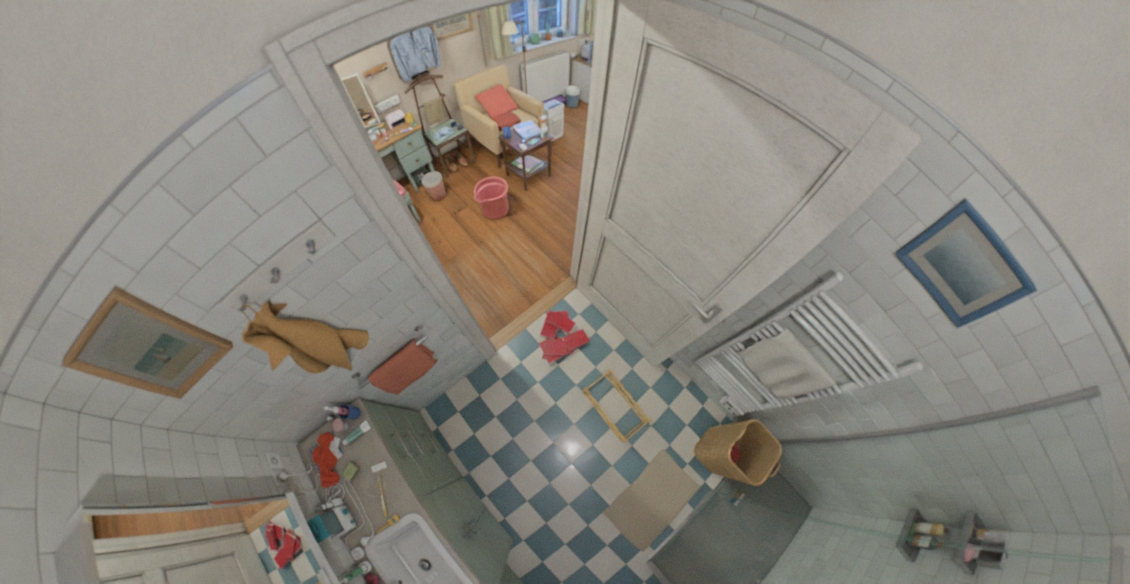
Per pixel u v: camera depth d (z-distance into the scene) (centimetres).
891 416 70.3
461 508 130.0
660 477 170.4
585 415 195.5
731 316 133.4
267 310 56.9
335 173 56.4
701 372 186.1
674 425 187.5
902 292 55.1
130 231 27.0
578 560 146.7
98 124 15.0
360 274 81.9
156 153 25.3
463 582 84.6
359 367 112.6
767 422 149.2
